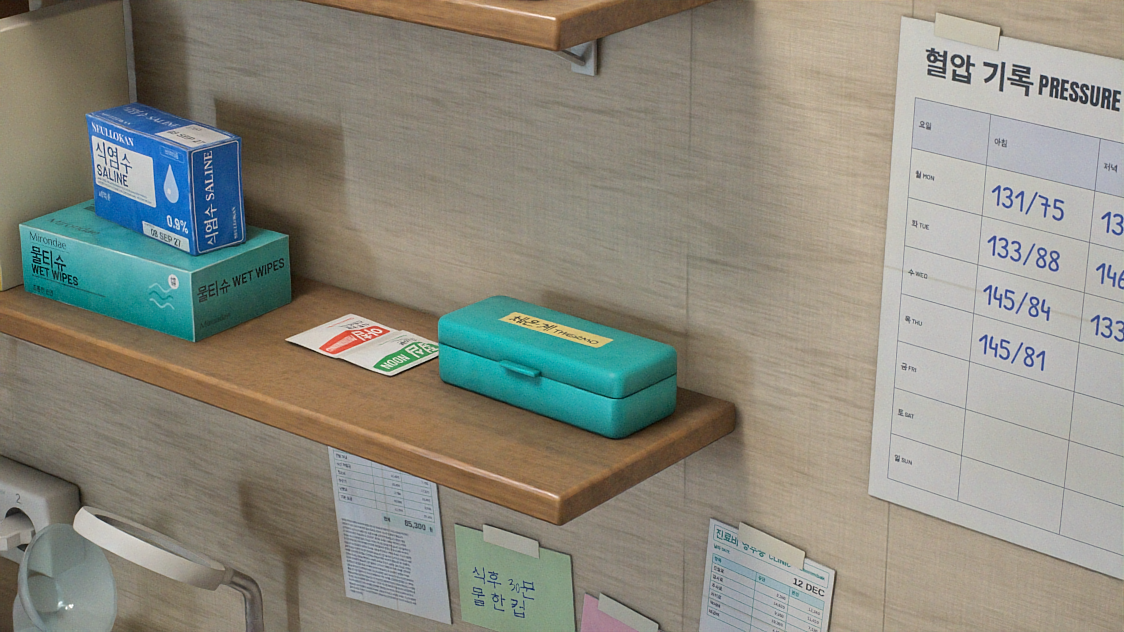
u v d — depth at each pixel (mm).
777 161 1431
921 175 1367
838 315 1434
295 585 1832
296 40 1661
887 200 1389
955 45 1328
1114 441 1336
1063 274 1326
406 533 1732
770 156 1433
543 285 1580
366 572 1772
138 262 1611
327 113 1663
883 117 1374
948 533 1429
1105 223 1301
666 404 1470
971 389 1387
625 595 1613
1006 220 1340
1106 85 1277
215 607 1903
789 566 1512
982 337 1372
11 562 2068
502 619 1693
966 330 1377
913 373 1409
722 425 1491
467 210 1604
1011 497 1390
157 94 1771
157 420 1882
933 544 1438
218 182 1610
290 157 1699
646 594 1600
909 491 1436
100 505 1962
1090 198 1302
